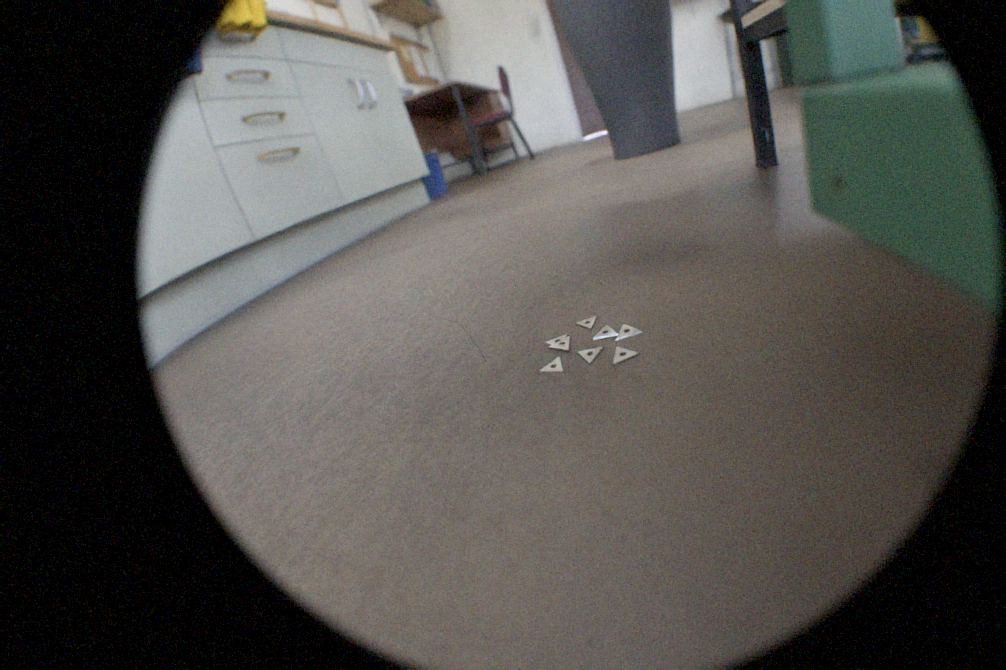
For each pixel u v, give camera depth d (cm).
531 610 14.1
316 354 47.1
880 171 8.8
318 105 135.4
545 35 388.5
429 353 38.7
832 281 30.1
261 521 21.5
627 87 130.5
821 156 11.6
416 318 49.1
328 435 29.6
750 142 104.2
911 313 23.5
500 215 105.2
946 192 6.7
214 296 89.7
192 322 82.0
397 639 13.5
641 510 17.2
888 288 26.8
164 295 75.4
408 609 15.0
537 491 19.9
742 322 28.8
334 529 20.2
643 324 32.6
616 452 20.9
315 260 128.6
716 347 27.0
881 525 12.7
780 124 123.2
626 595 13.8
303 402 35.9
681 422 21.6
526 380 29.7
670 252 45.8
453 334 41.4
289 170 116.9
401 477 23.3
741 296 32.2
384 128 178.3
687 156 110.2
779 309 28.9
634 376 26.6
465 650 12.8
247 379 45.6
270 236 111.9
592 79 136.3
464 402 29.2
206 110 88.1
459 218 122.1
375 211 169.2
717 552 14.4
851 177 10.2
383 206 176.0
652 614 12.8
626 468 19.7
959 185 6.3
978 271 6.2
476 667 12.1
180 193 78.7
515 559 16.5
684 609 12.7
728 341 27.2
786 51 339.6
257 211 102.2
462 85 292.4
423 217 154.2
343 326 54.5
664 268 42.0
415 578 16.5
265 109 110.1
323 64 141.5
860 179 9.8
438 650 12.9
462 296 52.1
